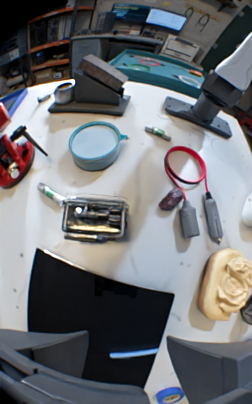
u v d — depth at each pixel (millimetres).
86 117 188
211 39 785
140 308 151
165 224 200
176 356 57
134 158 206
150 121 238
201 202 233
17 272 99
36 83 660
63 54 490
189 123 279
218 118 312
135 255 174
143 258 177
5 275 86
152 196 203
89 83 137
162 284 178
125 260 168
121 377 102
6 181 100
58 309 109
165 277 182
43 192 133
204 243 217
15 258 102
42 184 132
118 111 201
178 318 172
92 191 171
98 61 108
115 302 142
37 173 139
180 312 176
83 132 157
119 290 148
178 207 214
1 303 65
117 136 176
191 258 203
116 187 185
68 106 163
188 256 202
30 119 136
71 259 141
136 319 145
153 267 179
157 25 578
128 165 199
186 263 198
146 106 246
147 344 138
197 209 227
